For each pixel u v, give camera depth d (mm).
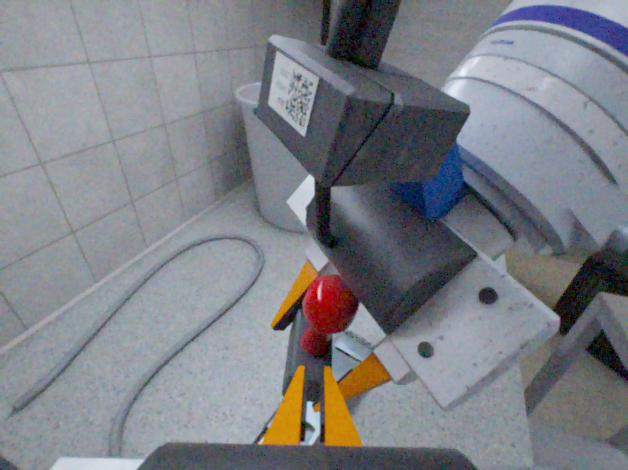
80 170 431
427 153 86
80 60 397
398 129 74
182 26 524
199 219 674
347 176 76
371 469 61
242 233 640
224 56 634
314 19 950
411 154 83
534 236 131
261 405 362
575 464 946
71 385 369
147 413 348
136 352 408
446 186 120
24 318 414
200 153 641
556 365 872
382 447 71
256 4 684
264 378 389
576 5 111
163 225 598
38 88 365
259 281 528
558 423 1261
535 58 115
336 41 80
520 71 117
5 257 377
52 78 375
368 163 77
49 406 348
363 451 68
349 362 383
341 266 141
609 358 1465
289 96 80
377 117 69
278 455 65
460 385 115
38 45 355
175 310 468
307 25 919
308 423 324
